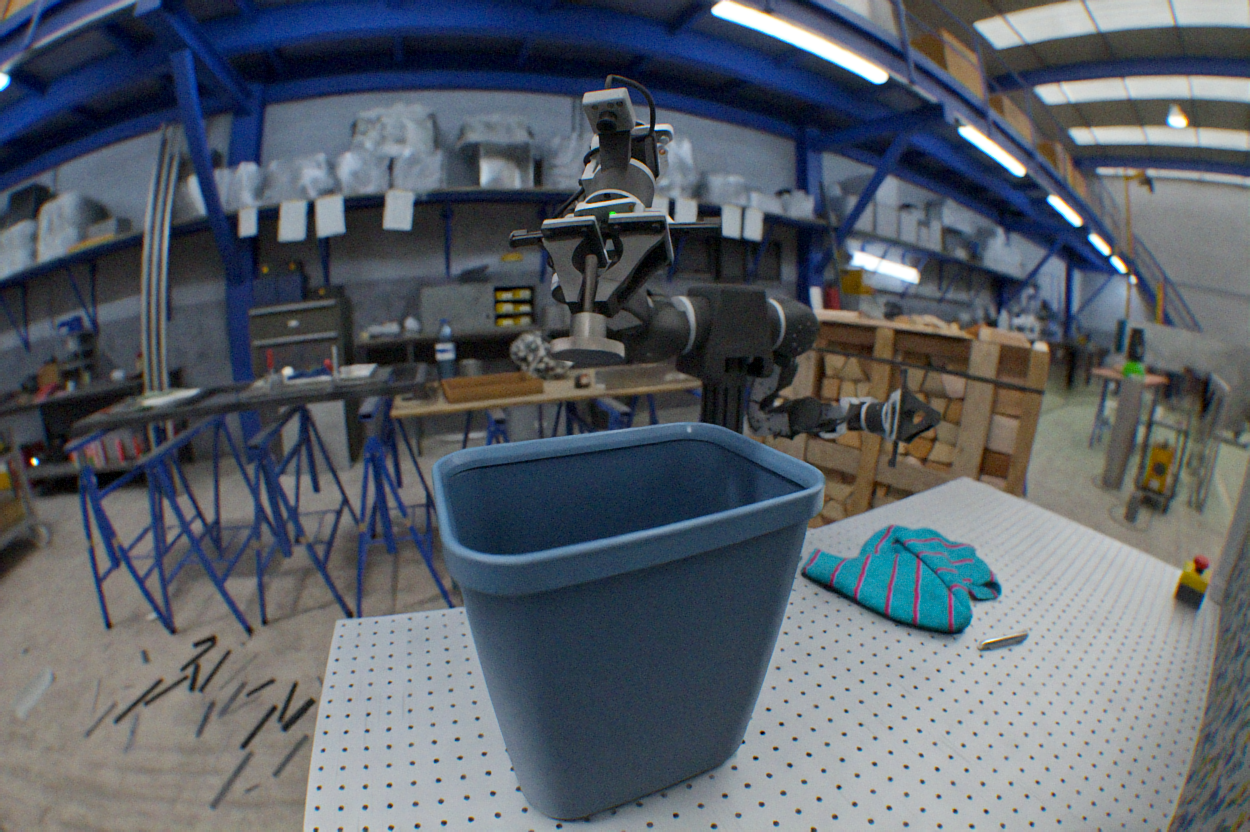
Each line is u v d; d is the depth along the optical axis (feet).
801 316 2.756
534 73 12.077
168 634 4.297
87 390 7.367
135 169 8.118
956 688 1.365
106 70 4.716
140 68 5.258
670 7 9.094
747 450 1.326
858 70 9.056
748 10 7.465
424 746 1.285
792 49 10.561
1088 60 13.002
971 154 15.555
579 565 0.773
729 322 2.562
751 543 0.949
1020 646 1.470
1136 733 0.751
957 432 4.683
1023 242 25.381
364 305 12.330
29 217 5.626
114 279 8.678
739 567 0.956
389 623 1.918
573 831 1.023
